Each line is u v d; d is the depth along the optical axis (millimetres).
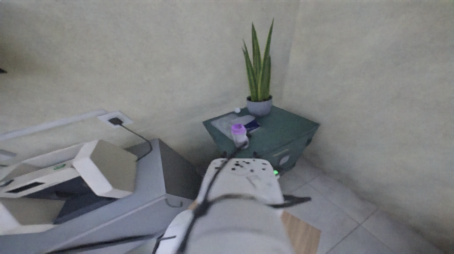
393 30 395
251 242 68
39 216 367
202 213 95
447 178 488
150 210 550
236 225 78
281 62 737
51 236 368
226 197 116
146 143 688
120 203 424
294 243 392
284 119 669
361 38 461
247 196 112
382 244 703
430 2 325
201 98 670
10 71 345
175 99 610
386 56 437
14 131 425
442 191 522
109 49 397
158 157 584
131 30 390
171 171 591
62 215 399
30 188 346
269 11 521
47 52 349
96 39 372
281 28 594
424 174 538
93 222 385
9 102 383
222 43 528
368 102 554
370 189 808
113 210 407
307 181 1048
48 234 374
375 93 517
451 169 465
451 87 370
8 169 380
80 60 387
